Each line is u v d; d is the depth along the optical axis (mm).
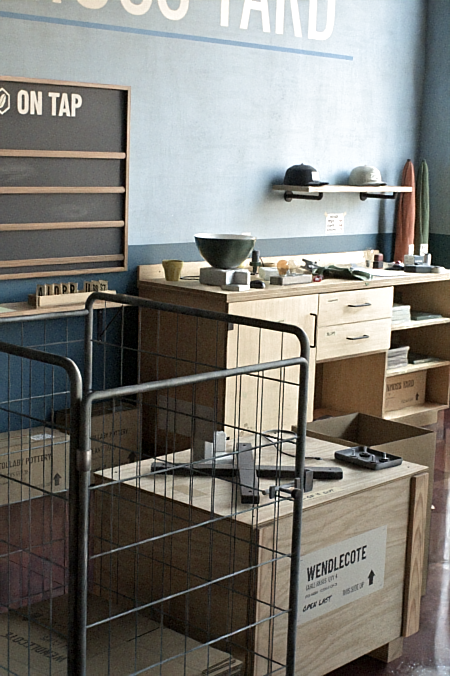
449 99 6899
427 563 4043
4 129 4885
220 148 5847
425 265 6357
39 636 2848
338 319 5747
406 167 6793
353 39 6481
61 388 5325
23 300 5100
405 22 6803
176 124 5607
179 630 3156
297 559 2671
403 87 6879
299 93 6219
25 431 5128
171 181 5637
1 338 5044
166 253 5681
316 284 5620
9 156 4923
